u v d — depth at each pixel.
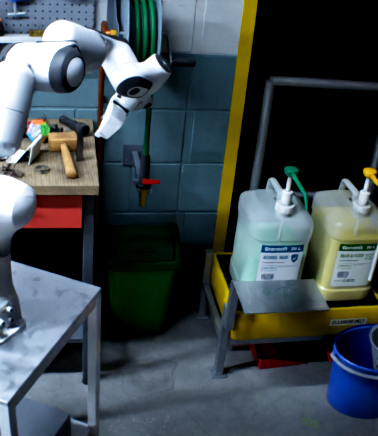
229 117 2.528
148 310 2.612
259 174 2.599
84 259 2.124
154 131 2.507
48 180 1.958
